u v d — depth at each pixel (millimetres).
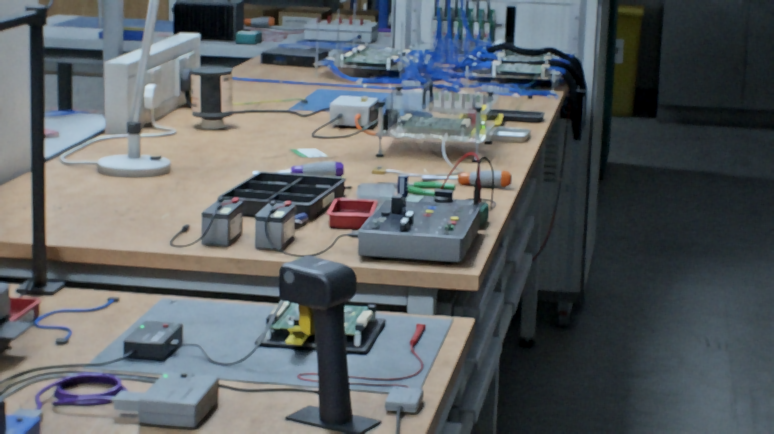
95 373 2194
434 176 3235
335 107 3783
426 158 3475
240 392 2186
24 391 2164
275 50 4796
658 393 4625
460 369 2398
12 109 3131
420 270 2582
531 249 4938
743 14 8858
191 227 2812
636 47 9131
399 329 2479
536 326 5223
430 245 2611
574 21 4955
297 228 2828
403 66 4557
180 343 2379
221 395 2173
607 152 7591
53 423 2052
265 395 2178
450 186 3165
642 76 9586
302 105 4082
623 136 8626
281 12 7185
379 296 2635
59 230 2762
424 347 2396
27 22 2486
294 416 2091
